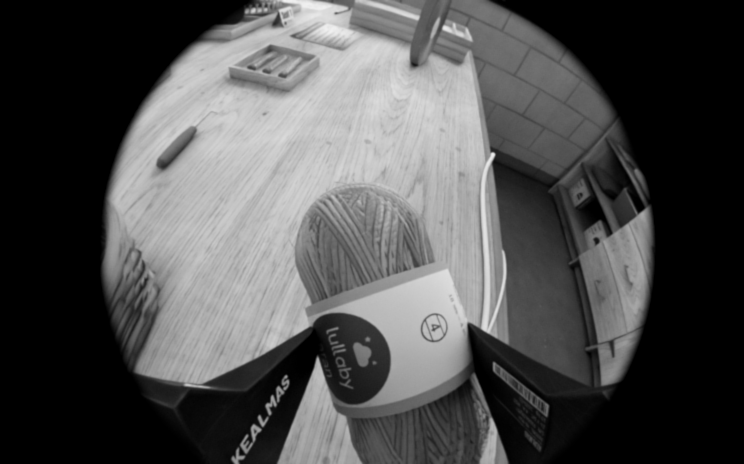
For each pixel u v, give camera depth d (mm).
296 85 414
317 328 109
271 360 84
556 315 1249
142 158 257
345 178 319
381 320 96
